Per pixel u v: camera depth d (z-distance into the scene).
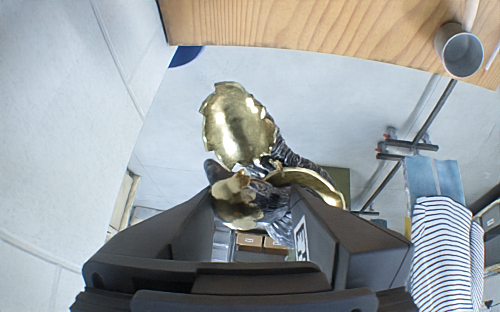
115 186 0.293
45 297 0.164
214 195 0.117
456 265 1.069
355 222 0.086
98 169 0.257
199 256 0.104
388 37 0.321
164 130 2.216
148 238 0.075
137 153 2.610
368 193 2.725
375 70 1.436
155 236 0.077
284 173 0.178
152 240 0.074
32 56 0.145
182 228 0.085
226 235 4.463
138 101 0.330
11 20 0.114
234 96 0.163
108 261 0.059
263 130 0.171
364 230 0.079
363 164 2.276
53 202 0.188
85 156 0.233
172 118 2.067
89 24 0.204
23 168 0.152
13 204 0.141
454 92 1.420
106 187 0.274
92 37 0.214
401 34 0.312
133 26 0.283
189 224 0.092
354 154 2.170
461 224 1.179
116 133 0.287
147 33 0.321
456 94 1.429
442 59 0.275
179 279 0.059
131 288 0.059
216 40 0.371
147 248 0.069
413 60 0.342
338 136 2.003
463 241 1.129
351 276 0.066
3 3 0.101
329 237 0.079
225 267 0.061
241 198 0.111
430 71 0.350
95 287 0.060
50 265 0.178
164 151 2.507
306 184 0.189
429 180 1.368
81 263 0.224
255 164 0.187
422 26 0.291
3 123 0.128
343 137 2.005
